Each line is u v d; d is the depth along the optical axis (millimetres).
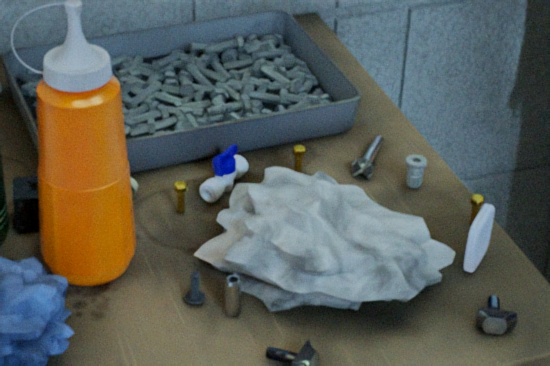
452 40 1261
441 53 1265
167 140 931
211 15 1146
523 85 1328
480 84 1306
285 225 817
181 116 979
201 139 943
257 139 965
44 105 756
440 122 1316
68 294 821
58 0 1084
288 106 1012
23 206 862
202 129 937
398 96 1280
